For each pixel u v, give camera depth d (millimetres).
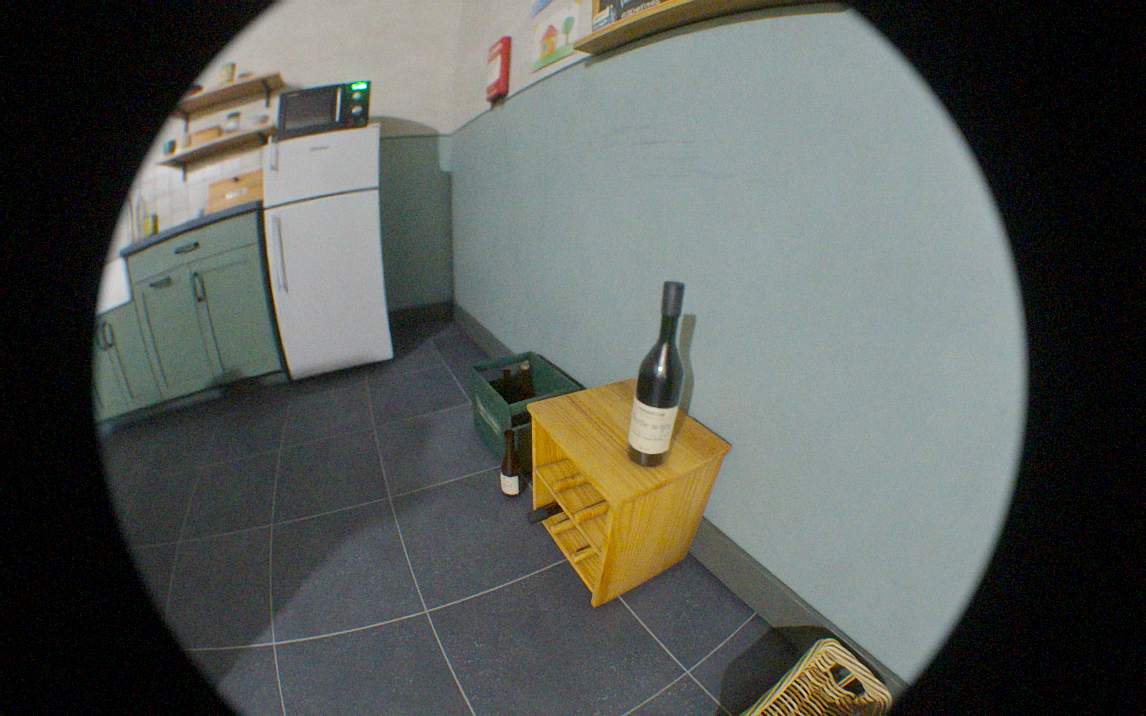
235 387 1367
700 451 642
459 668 548
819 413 512
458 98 1683
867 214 363
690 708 464
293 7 903
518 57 1050
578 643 621
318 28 1092
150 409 1058
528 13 911
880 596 389
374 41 1333
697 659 565
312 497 912
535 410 756
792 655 522
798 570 565
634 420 588
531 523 819
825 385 495
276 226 1166
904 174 286
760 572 635
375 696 450
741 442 675
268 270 1335
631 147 746
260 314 1289
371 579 710
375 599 662
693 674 534
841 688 366
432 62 1589
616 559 633
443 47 1564
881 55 220
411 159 1843
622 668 564
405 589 703
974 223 212
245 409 1282
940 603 271
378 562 758
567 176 991
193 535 638
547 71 929
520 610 691
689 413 792
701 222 647
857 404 445
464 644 600
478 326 1931
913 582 332
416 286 2209
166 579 464
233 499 819
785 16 312
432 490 1012
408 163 1845
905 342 357
